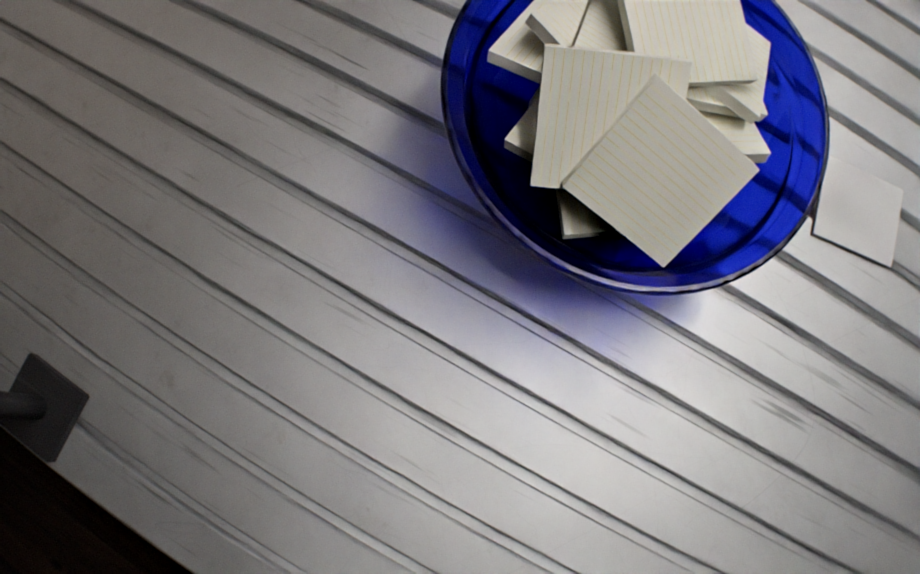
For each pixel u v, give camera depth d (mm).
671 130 342
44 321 493
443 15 531
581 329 485
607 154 352
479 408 474
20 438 452
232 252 493
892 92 527
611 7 383
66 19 532
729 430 475
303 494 461
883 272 496
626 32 354
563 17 375
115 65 522
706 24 358
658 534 458
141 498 458
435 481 464
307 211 499
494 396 475
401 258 493
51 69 522
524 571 453
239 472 463
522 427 472
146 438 466
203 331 482
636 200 363
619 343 483
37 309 483
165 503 458
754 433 472
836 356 491
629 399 476
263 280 489
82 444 464
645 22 351
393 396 487
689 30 355
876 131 519
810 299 491
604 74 340
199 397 472
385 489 462
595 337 484
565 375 479
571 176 360
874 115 522
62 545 1207
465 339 483
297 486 462
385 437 469
